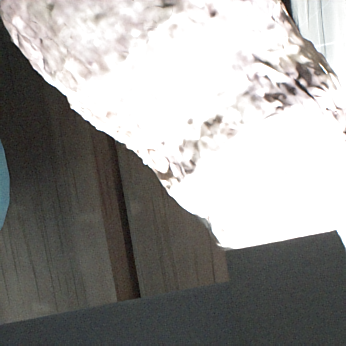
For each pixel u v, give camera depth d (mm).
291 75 136
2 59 193
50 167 196
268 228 139
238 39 133
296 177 135
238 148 133
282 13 140
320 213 139
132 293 199
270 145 133
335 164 137
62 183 195
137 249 191
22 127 196
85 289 202
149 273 191
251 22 133
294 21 157
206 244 181
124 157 185
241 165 134
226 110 132
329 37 154
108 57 132
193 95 133
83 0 130
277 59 136
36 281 209
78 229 197
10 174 203
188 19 129
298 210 137
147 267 191
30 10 136
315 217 139
